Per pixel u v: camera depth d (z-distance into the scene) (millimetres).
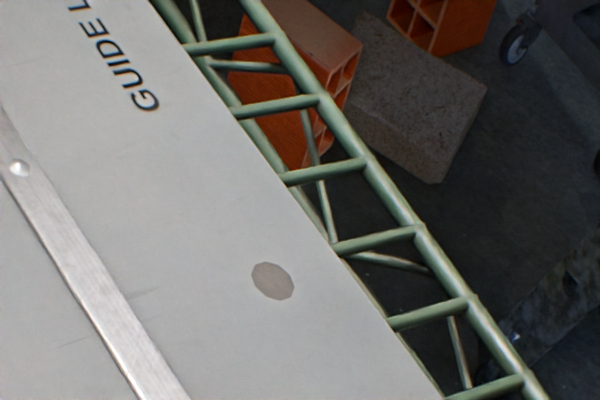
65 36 446
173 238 405
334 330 403
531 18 3813
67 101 427
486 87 3649
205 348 383
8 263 380
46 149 411
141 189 413
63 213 395
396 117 3447
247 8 511
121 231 400
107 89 436
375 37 3631
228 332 389
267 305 400
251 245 413
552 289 2905
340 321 406
